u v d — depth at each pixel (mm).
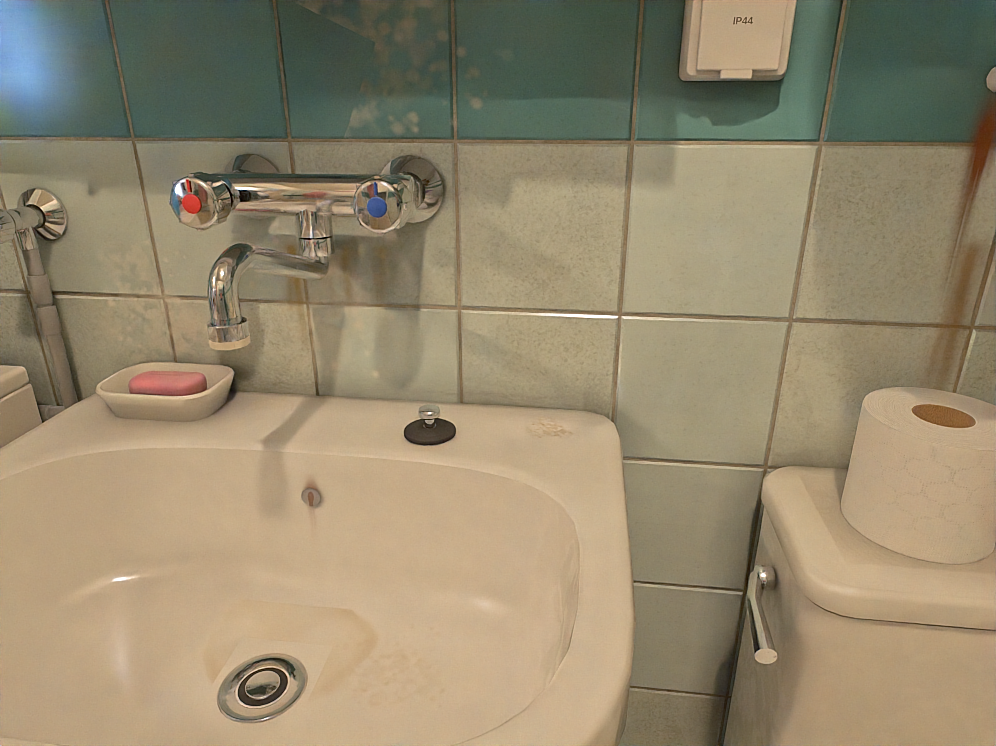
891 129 550
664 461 690
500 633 568
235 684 534
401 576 617
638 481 701
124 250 679
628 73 560
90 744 484
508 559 579
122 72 614
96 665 549
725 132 567
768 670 610
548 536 542
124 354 724
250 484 619
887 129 550
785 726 570
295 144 617
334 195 561
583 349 655
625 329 642
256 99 607
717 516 704
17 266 703
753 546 714
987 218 565
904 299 598
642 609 761
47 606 583
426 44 572
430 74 580
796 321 620
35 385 754
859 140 557
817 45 535
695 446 678
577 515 507
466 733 487
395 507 605
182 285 685
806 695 545
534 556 559
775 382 642
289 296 674
